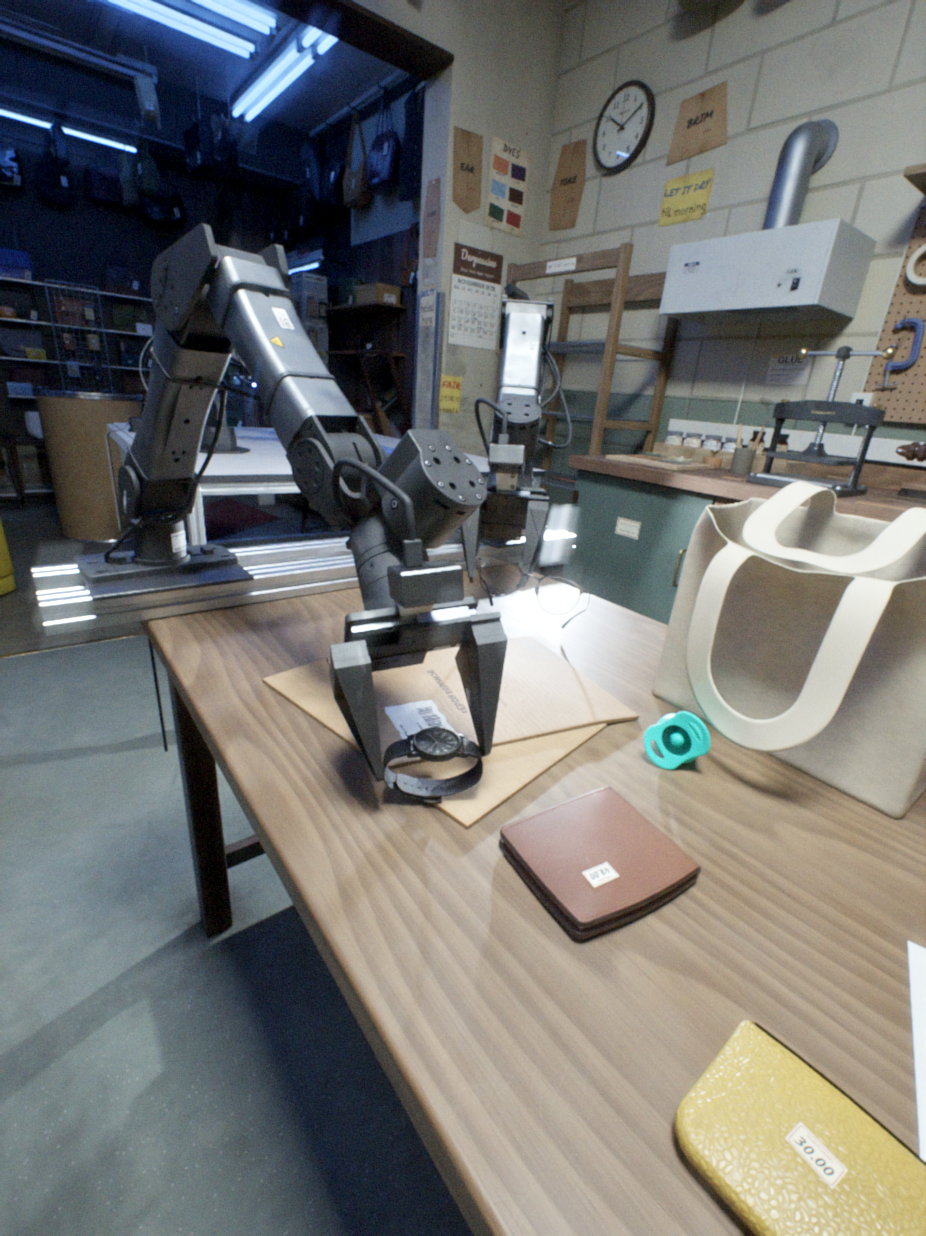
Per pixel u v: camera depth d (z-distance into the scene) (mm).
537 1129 249
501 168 2578
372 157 3642
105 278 4324
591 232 2603
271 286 501
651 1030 293
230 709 544
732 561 495
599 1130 251
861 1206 216
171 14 2975
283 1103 883
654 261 2384
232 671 614
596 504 2120
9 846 1306
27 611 2530
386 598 426
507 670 650
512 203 2672
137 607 714
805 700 446
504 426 669
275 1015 1005
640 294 2412
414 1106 263
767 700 543
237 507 4847
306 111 4091
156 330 575
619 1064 276
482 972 315
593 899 345
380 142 3579
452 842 405
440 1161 249
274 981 1061
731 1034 294
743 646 559
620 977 319
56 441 3348
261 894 1238
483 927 342
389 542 445
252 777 454
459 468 420
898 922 369
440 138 2432
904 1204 217
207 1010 1004
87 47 3442
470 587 946
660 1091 267
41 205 4104
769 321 2060
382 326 4115
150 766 1608
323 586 861
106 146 4156
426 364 2786
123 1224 745
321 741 507
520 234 2755
